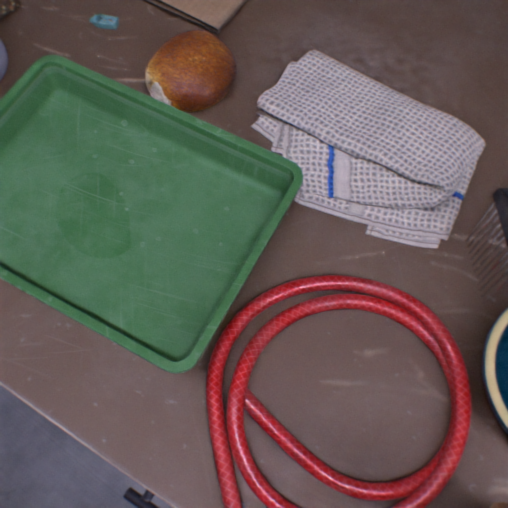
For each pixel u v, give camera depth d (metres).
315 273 0.582
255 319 0.561
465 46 0.712
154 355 0.498
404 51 0.707
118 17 0.721
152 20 0.720
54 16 0.721
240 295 0.571
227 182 0.619
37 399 0.525
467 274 0.584
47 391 0.528
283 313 0.545
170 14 0.725
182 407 0.525
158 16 0.723
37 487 1.323
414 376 0.540
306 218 0.608
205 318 0.556
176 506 0.490
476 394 0.534
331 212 0.607
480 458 0.510
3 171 0.620
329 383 0.536
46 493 1.318
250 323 0.559
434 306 0.569
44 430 1.377
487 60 0.703
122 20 0.719
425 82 0.687
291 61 0.696
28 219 0.597
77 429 0.515
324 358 0.546
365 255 0.591
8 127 0.622
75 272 0.573
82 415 0.520
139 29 0.714
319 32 0.717
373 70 0.693
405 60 0.701
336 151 0.620
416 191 0.588
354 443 0.514
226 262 0.581
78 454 1.356
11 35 0.706
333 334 0.556
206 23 0.701
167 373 0.537
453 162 0.581
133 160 0.629
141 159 0.630
